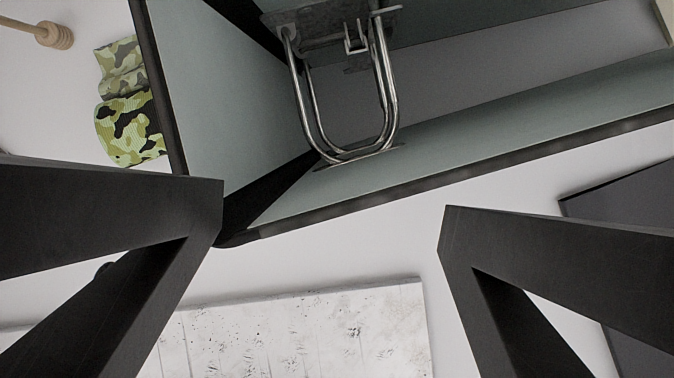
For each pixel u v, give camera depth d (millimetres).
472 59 440
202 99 138
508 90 441
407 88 445
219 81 160
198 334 470
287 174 251
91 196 55
